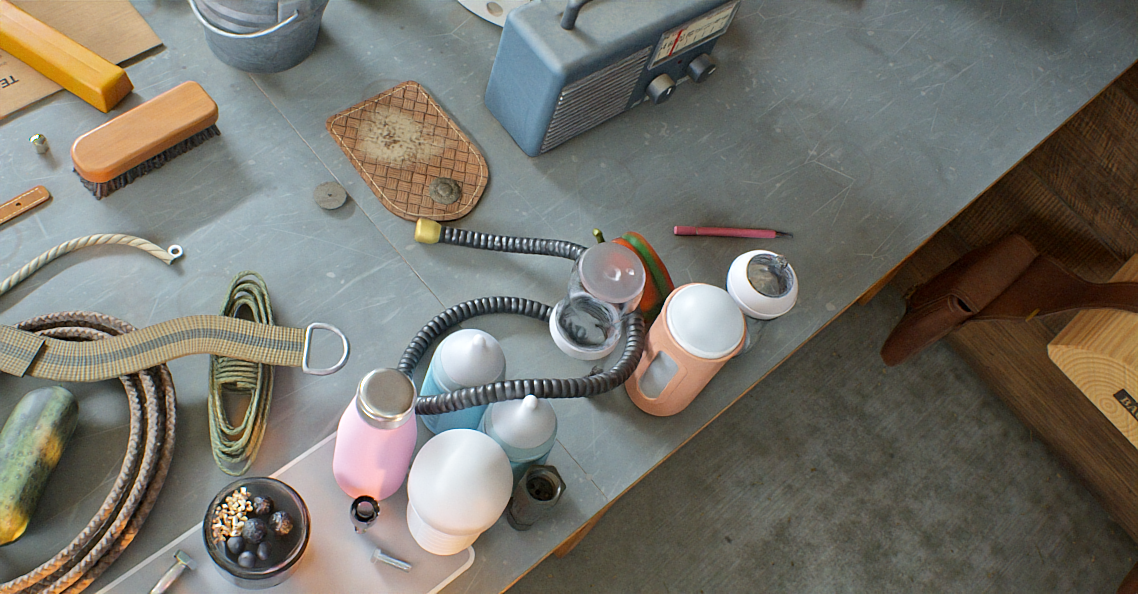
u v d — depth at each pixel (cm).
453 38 124.7
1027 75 144.5
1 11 109.3
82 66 108.0
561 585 195.0
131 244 103.0
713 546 205.0
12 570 87.5
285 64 116.2
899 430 226.5
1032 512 224.3
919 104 136.9
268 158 111.6
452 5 127.0
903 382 232.4
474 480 83.5
